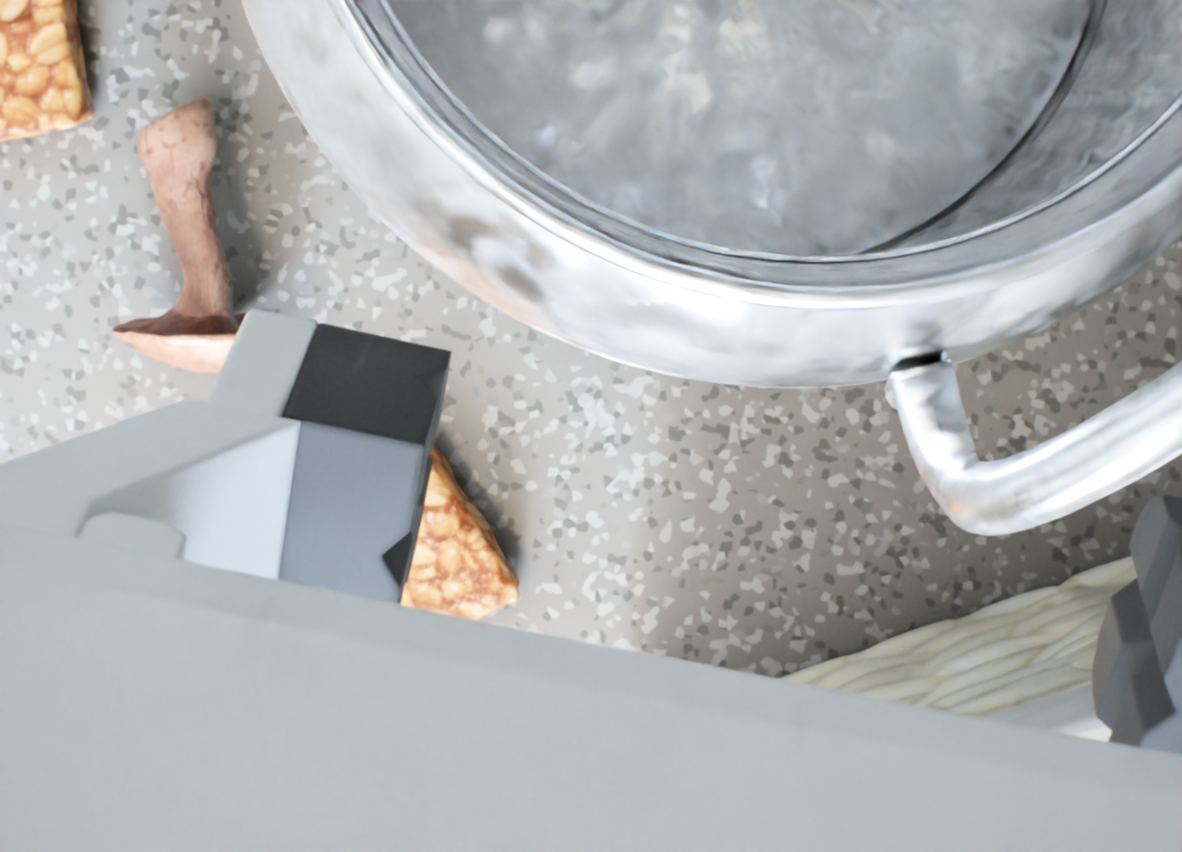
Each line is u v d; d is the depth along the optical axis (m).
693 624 0.518
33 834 0.093
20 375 0.511
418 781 0.101
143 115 0.503
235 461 0.141
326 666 0.107
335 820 0.098
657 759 0.106
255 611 0.110
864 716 0.113
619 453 0.512
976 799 0.108
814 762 0.108
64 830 0.094
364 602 0.114
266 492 0.146
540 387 0.511
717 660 0.519
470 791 0.101
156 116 0.503
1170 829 0.108
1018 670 0.459
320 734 0.103
